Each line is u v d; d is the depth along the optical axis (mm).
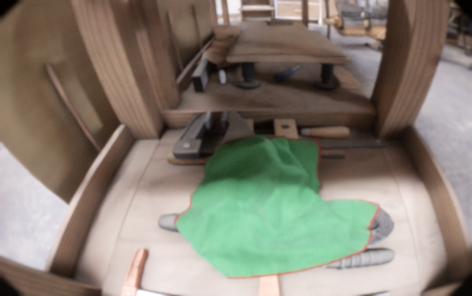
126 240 289
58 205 559
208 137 457
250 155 311
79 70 391
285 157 315
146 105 398
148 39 435
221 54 738
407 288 191
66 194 381
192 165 401
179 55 914
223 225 276
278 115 439
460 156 596
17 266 118
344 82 648
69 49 343
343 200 290
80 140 429
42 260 408
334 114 424
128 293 210
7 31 187
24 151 282
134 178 384
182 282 239
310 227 235
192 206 312
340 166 376
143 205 339
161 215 294
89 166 462
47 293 134
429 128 724
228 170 314
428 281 189
